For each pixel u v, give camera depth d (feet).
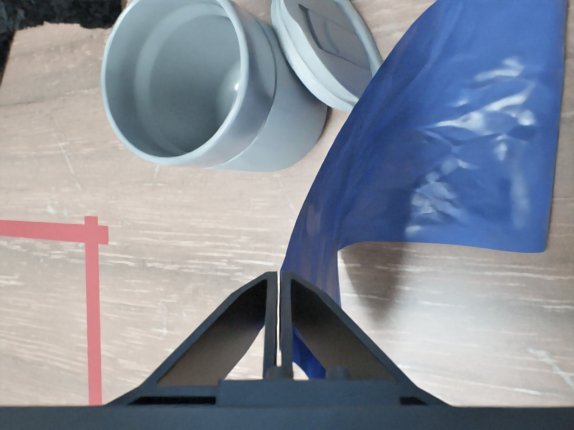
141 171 1.178
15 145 1.382
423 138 0.808
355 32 0.890
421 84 0.731
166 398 0.288
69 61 1.270
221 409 0.172
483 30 0.704
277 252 1.022
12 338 1.427
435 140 0.805
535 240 0.763
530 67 0.716
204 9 0.740
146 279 1.187
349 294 0.955
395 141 0.799
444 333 0.877
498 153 0.765
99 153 1.237
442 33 0.683
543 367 0.809
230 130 0.650
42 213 1.344
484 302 0.845
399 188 0.859
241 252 1.062
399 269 0.909
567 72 0.774
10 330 1.429
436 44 0.690
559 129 0.783
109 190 1.228
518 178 0.755
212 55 0.910
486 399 0.851
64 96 1.284
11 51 1.371
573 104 0.773
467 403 0.865
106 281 1.247
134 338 1.213
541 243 0.765
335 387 0.191
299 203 0.994
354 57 0.839
